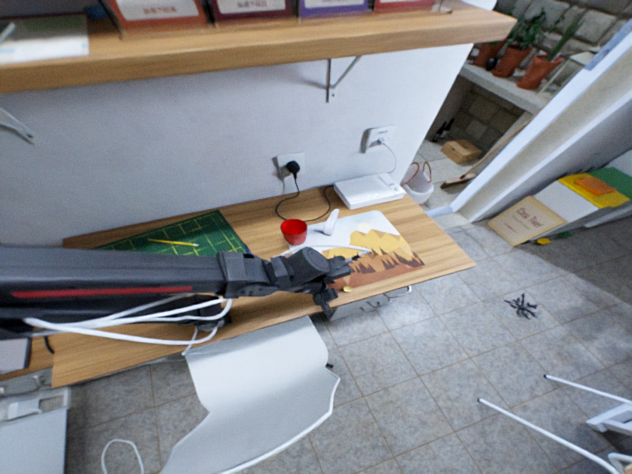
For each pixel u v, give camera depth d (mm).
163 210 644
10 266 154
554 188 1233
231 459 376
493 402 1059
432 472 931
